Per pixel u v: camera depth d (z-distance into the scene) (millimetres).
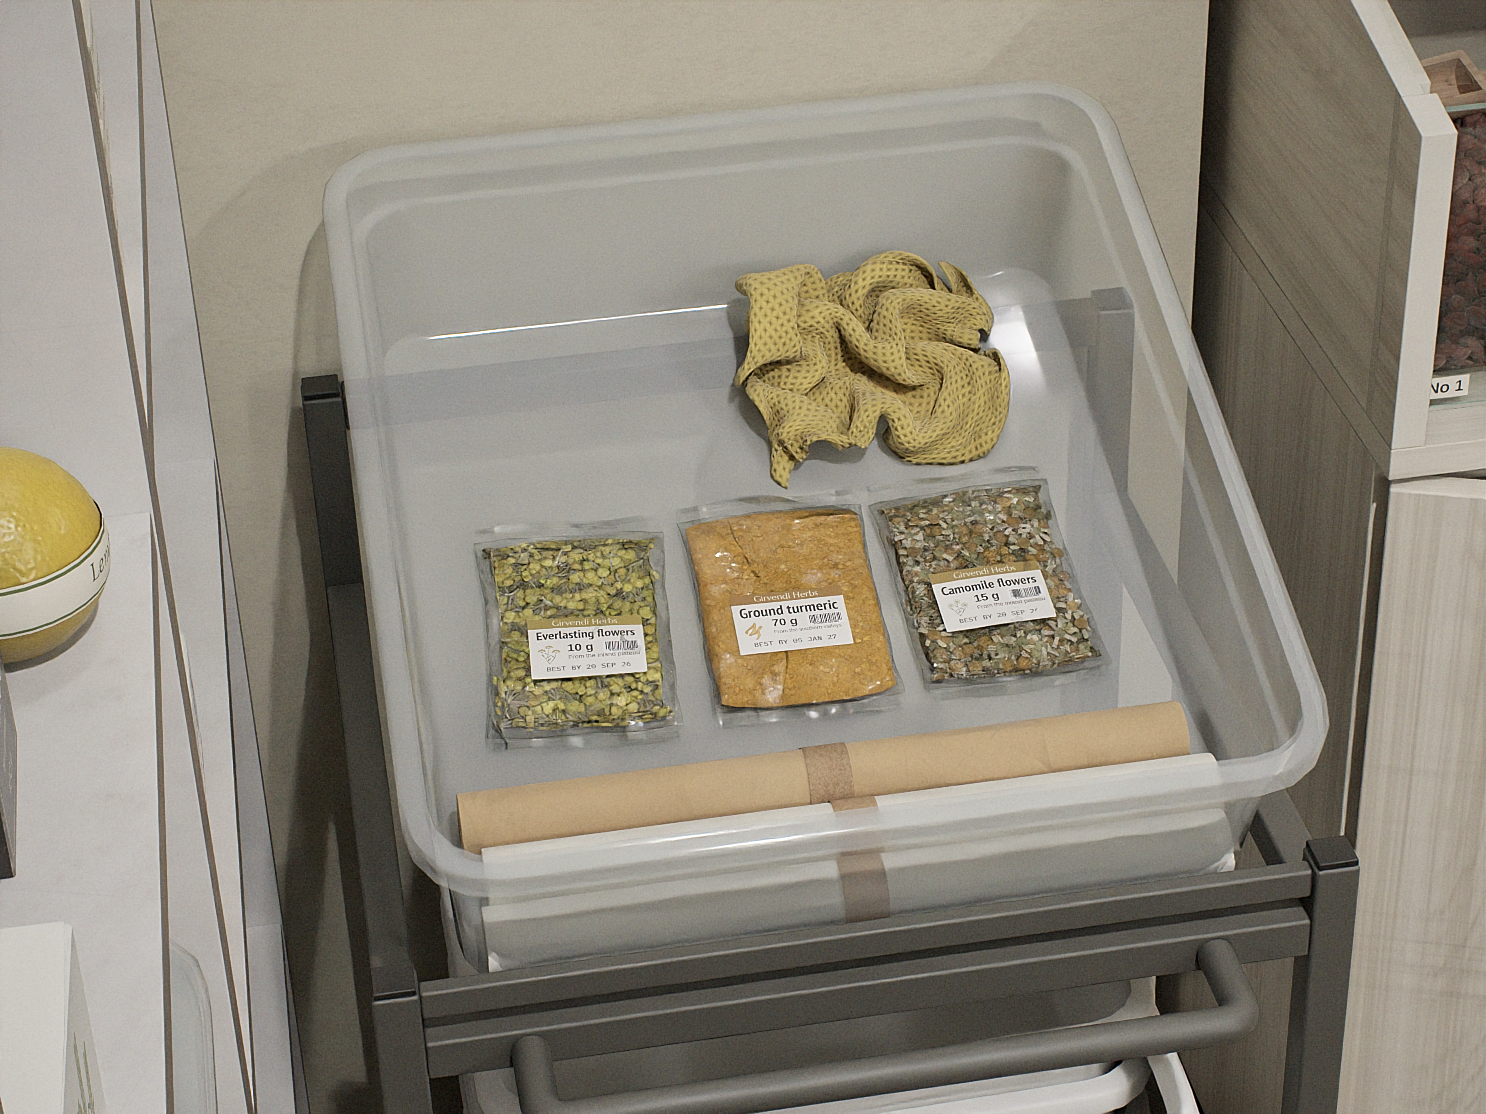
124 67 1355
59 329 1006
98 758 930
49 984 734
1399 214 1509
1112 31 1721
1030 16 1708
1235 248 1780
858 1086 1416
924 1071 1420
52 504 949
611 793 1493
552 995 1437
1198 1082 2087
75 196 982
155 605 1011
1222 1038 1439
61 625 957
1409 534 1585
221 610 1581
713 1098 1407
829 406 1692
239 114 1657
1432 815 1676
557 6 1656
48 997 730
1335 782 1715
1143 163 1769
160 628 1073
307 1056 2011
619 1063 1741
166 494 1677
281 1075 1774
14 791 910
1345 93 1565
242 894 1400
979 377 1682
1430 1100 1784
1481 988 1733
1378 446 1579
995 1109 1622
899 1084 1419
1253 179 1731
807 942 1447
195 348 1672
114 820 905
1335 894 1484
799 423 1655
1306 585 1724
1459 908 1706
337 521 1741
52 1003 728
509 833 1484
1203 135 1815
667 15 1670
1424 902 1709
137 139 1293
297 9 1631
